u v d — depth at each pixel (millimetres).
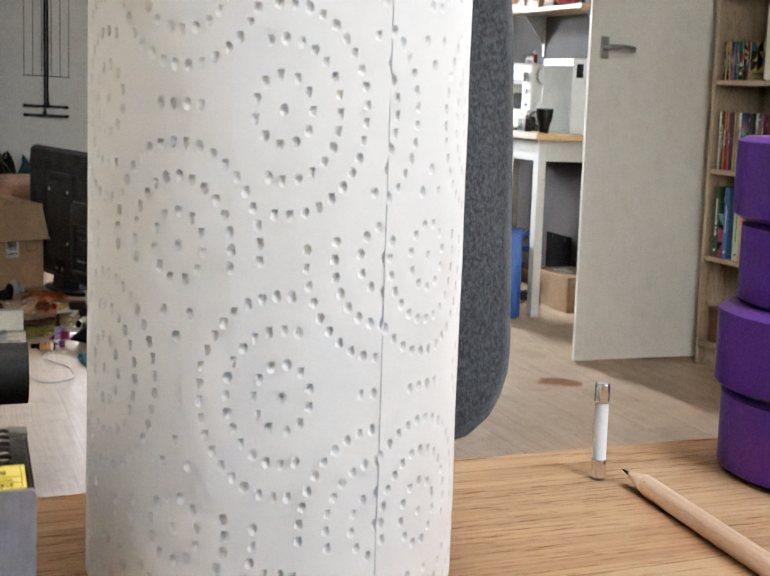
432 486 337
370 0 300
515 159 6796
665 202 4888
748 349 467
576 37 6321
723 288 4920
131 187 311
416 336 322
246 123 296
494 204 1032
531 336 5297
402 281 316
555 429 3810
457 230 341
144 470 316
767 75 4496
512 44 1045
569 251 6344
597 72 4691
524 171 6878
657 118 4825
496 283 1036
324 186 301
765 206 467
